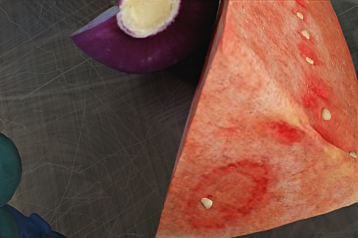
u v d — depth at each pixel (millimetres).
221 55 146
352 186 198
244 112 162
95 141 251
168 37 207
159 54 215
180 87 249
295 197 198
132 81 258
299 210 205
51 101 268
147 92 253
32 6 297
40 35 287
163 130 243
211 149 173
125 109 253
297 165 184
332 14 220
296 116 166
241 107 160
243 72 151
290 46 175
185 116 242
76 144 254
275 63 162
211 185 188
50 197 247
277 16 174
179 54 224
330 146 181
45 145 259
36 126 265
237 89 155
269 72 157
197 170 181
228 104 159
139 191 235
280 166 183
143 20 194
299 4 195
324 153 181
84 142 253
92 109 258
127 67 222
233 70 149
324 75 190
